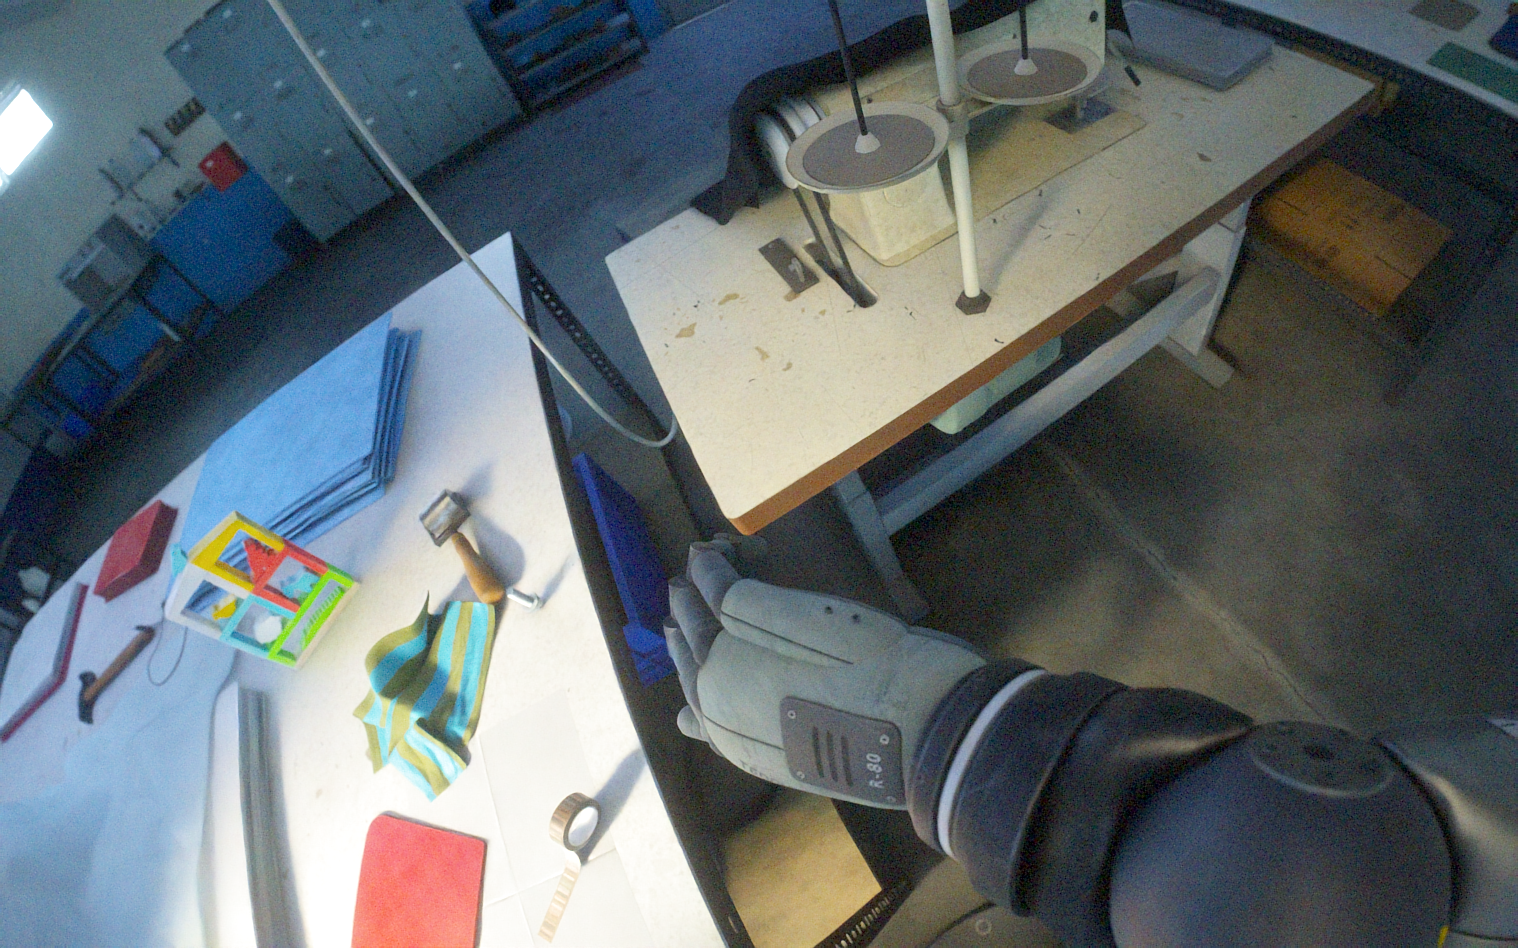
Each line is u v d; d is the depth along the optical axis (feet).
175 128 8.975
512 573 1.820
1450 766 0.233
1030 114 2.775
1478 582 2.688
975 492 4.253
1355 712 2.581
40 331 8.731
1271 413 3.952
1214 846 0.255
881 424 1.844
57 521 8.853
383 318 2.858
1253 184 2.176
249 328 10.668
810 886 2.389
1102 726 0.367
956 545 4.036
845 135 1.508
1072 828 0.349
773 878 2.445
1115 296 4.840
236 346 10.318
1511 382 3.353
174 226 10.074
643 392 5.783
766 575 4.248
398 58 10.185
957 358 1.932
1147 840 0.299
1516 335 3.554
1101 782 0.346
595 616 1.653
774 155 2.010
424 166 11.849
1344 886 0.195
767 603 0.589
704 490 4.864
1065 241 2.149
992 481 4.273
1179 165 2.274
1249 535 3.474
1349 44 2.680
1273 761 0.281
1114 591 3.536
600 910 1.112
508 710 1.509
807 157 1.481
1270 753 0.287
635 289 2.640
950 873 2.745
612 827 1.249
